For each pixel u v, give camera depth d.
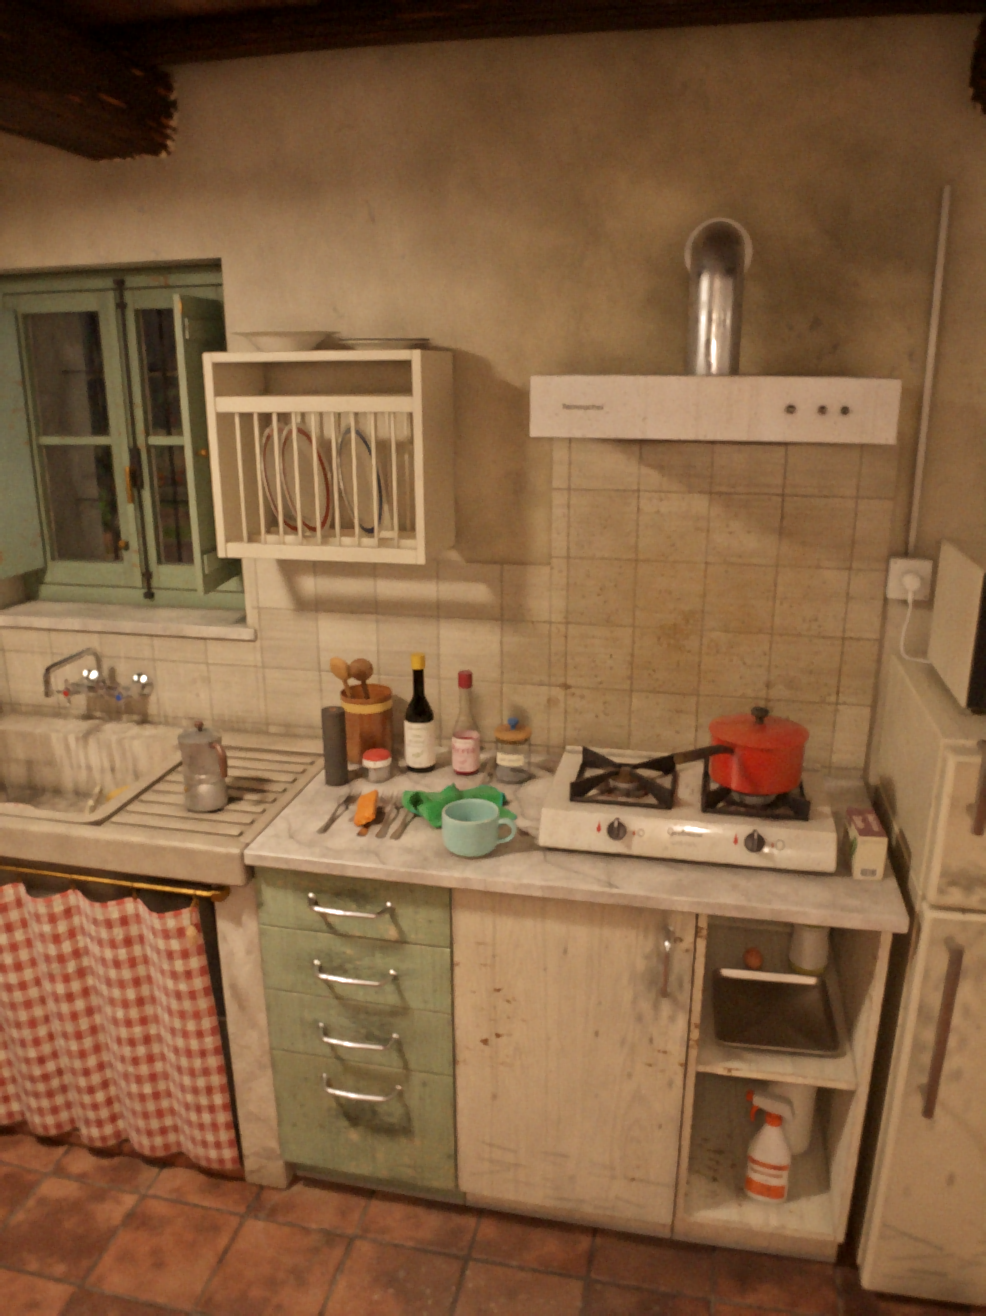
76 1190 2.169
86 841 1.951
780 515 2.070
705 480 2.082
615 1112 1.911
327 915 1.919
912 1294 1.852
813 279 1.935
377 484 2.220
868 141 1.841
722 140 1.896
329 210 2.094
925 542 2.032
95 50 1.800
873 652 2.110
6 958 2.084
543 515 2.188
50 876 2.050
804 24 1.806
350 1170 2.103
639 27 1.794
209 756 2.027
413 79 1.981
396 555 2.027
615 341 2.050
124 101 1.907
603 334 2.051
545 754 2.341
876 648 2.106
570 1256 2.014
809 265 1.929
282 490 2.151
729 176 1.912
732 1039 1.942
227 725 2.504
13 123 1.789
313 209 2.101
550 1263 1.997
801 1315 1.870
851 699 2.149
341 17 1.859
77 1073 2.151
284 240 2.133
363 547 2.043
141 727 2.517
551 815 1.869
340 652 2.378
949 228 1.856
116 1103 2.216
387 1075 2.004
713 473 2.074
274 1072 2.067
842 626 2.108
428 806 1.987
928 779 1.671
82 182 2.188
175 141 2.113
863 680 2.132
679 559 2.142
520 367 2.106
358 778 2.206
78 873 2.031
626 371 2.062
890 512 2.020
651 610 2.187
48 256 2.256
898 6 1.668
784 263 1.938
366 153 2.043
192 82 2.074
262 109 2.061
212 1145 2.149
